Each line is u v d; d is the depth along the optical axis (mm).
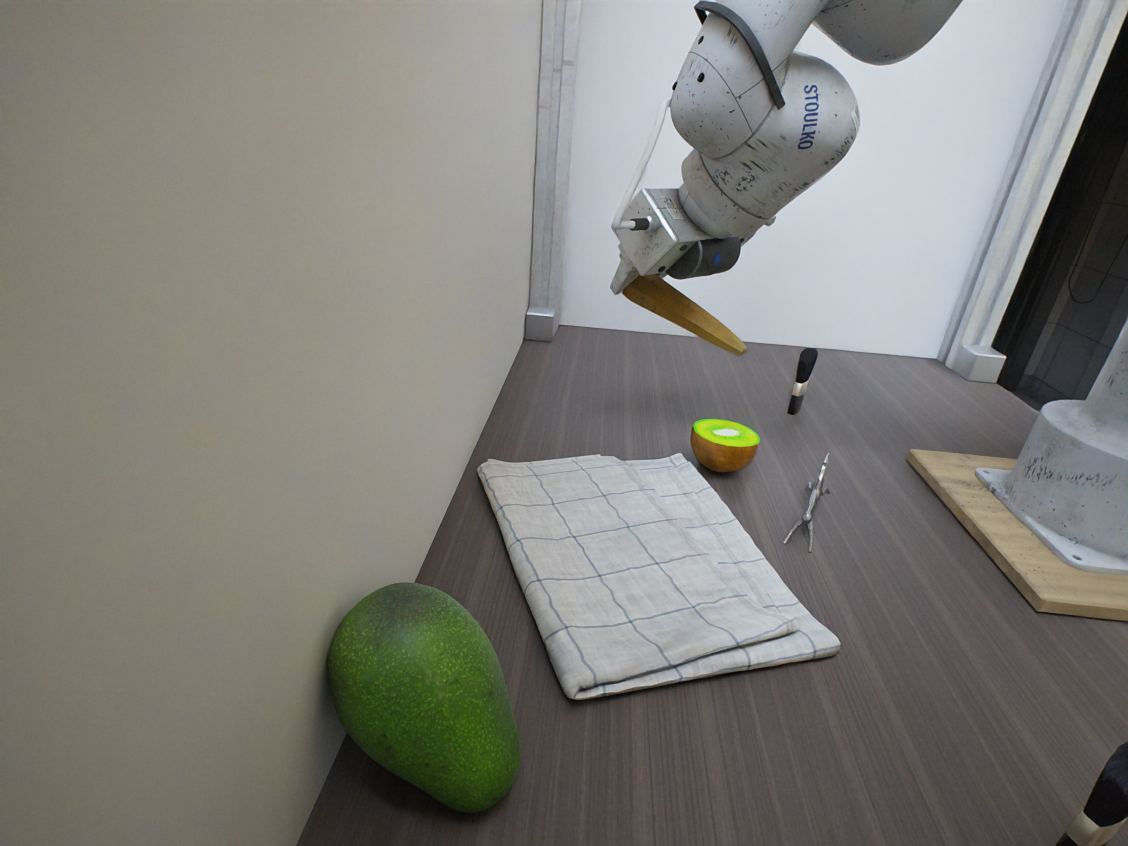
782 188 413
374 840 240
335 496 240
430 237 333
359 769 265
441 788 233
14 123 98
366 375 259
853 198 753
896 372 773
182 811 161
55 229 107
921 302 801
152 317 132
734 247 486
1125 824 266
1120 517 402
